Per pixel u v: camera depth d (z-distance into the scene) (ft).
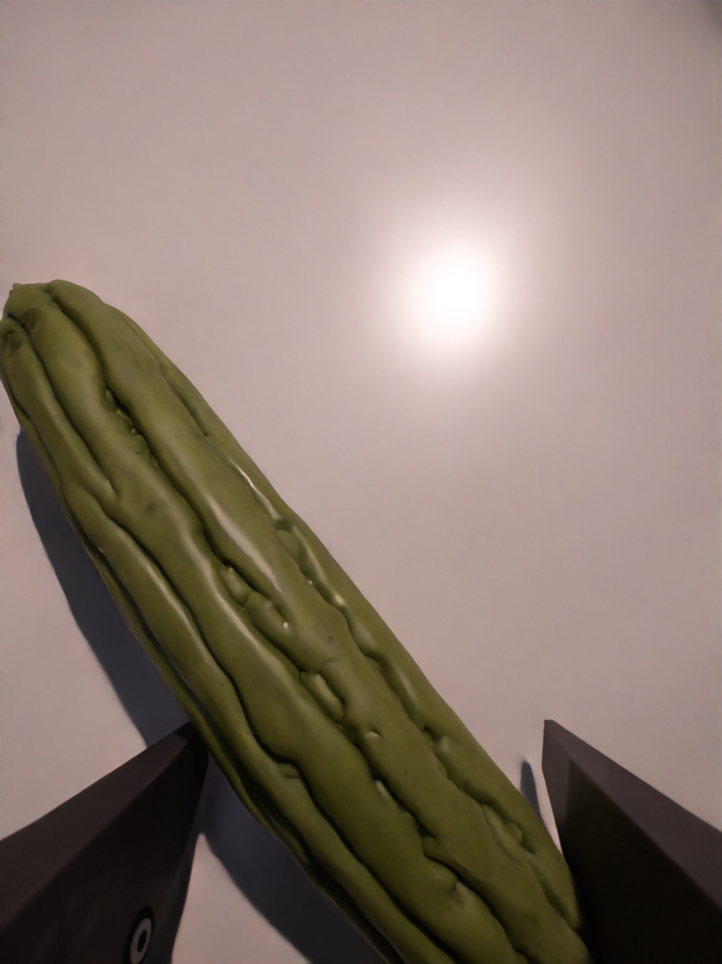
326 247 0.523
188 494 0.339
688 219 0.529
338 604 0.336
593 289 0.509
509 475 0.463
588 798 0.308
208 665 0.312
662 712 0.414
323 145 0.554
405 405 0.480
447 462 0.467
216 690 0.309
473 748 0.321
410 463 0.466
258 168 0.547
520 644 0.428
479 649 0.427
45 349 0.374
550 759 0.363
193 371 0.490
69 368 0.366
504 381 0.486
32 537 0.452
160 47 0.590
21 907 0.213
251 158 0.551
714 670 0.422
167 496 0.335
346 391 0.484
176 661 0.320
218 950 0.376
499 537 0.450
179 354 0.494
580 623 0.432
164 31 0.596
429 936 0.292
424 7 0.603
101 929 0.262
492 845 0.297
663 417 0.476
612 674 0.422
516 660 0.425
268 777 0.301
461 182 0.541
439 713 0.322
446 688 0.420
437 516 0.454
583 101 0.567
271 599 0.316
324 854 0.297
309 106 0.567
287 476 0.464
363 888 0.291
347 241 0.524
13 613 0.436
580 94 0.570
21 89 0.576
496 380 0.486
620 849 0.279
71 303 0.398
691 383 0.484
